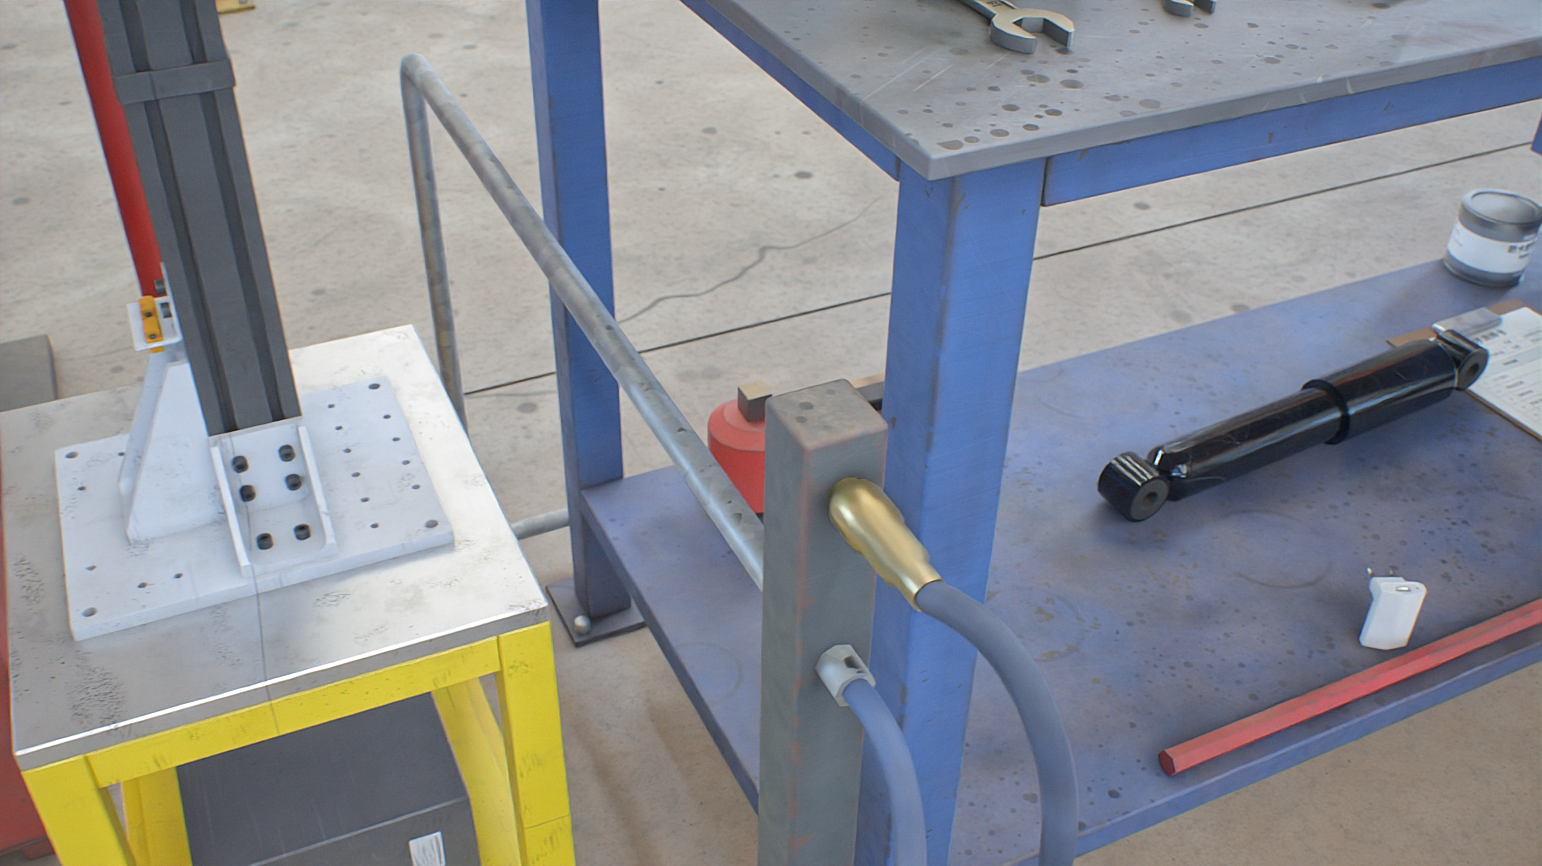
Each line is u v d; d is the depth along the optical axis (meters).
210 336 0.897
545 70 1.206
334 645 0.884
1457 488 1.481
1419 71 0.677
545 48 1.193
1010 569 1.373
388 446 1.032
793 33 0.687
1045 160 0.662
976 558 0.798
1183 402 1.600
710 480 0.767
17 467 1.023
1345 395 1.497
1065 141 0.607
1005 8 0.703
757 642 1.290
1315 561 1.387
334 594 0.921
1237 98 0.636
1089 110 0.619
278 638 0.888
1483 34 0.702
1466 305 1.778
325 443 1.034
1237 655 1.283
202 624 0.897
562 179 1.265
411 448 1.030
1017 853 1.108
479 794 1.199
